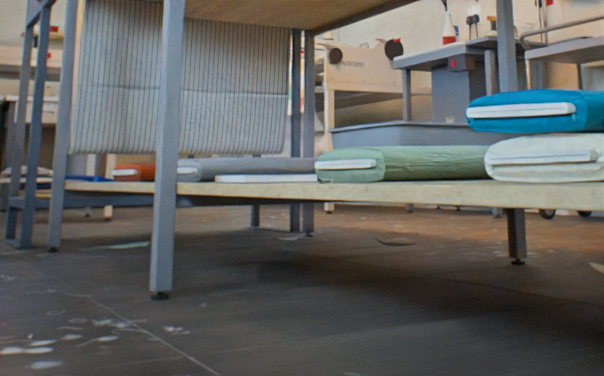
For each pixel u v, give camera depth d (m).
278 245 2.344
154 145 2.726
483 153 1.133
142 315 1.181
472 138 1.529
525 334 1.002
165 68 1.412
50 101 5.321
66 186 2.256
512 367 0.833
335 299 1.307
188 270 1.745
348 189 0.861
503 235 2.600
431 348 0.929
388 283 1.490
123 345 0.970
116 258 2.029
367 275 1.614
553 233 2.654
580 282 1.467
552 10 4.069
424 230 2.883
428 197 0.732
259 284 1.502
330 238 2.575
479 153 1.129
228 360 0.883
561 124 0.772
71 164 5.475
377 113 5.451
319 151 4.661
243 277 1.610
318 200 1.529
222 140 2.858
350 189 0.858
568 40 3.471
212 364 0.865
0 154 5.550
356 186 0.847
